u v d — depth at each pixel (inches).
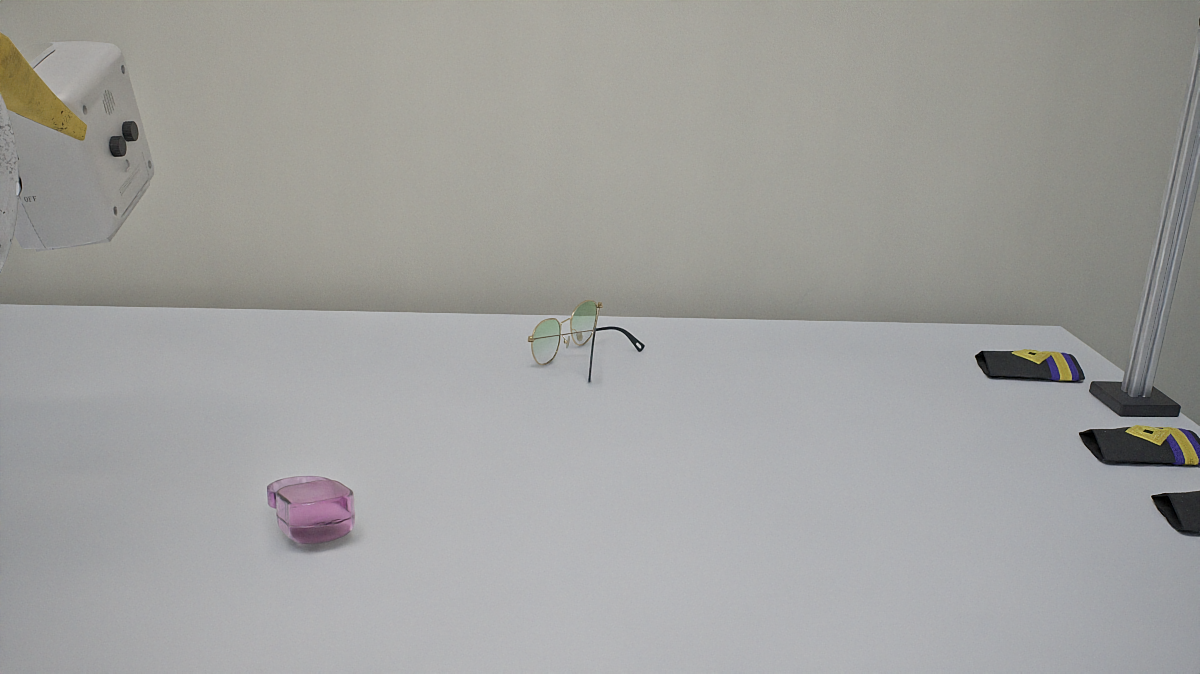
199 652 25.40
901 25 48.70
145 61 45.74
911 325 49.93
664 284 51.50
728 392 41.53
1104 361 46.87
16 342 42.35
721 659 26.25
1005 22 49.16
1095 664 26.76
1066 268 53.49
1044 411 41.42
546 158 48.95
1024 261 53.12
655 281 51.40
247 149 47.39
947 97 50.01
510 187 49.20
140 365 40.92
